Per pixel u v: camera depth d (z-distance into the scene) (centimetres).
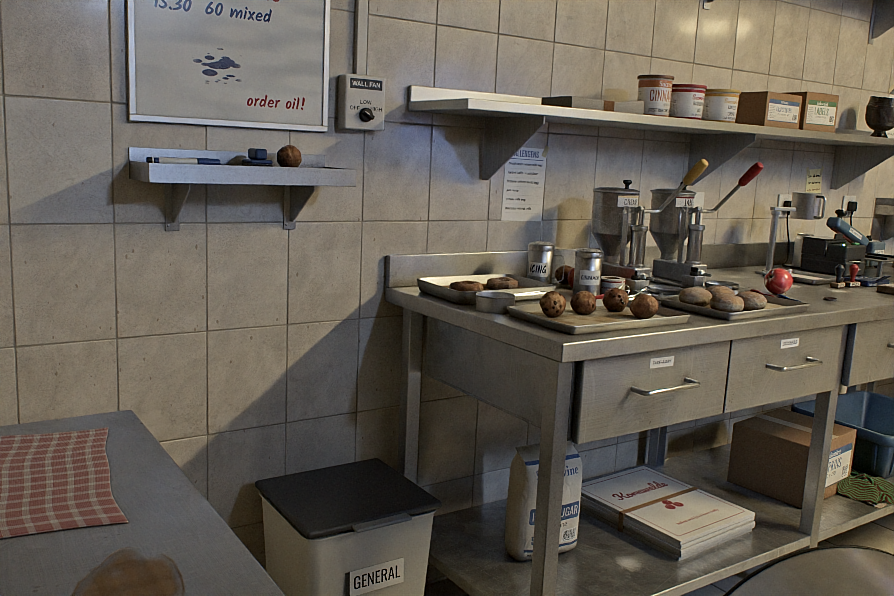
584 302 182.1
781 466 248.4
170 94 174.1
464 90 214.7
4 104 158.5
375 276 211.1
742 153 284.4
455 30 211.7
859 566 116.2
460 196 221.5
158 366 183.8
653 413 177.3
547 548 168.8
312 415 207.8
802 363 206.1
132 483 83.2
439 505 187.9
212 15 176.1
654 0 248.8
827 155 312.7
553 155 237.2
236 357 193.8
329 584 176.4
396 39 202.8
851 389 338.3
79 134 166.7
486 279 219.0
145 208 176.4
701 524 218.2
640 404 174.4
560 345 156.2
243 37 180.6
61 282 169.6
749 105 255.6
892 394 372.9
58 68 162.5
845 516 240.6
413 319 209.1
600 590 192.8
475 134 220.8
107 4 165.4
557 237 243.5
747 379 194.3
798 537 225.4
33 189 163.7
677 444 292.0
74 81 164.5
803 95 266.8
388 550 183.4
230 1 177.7
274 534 189.0
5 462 86.8
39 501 77.9
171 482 83.9
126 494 80.5
